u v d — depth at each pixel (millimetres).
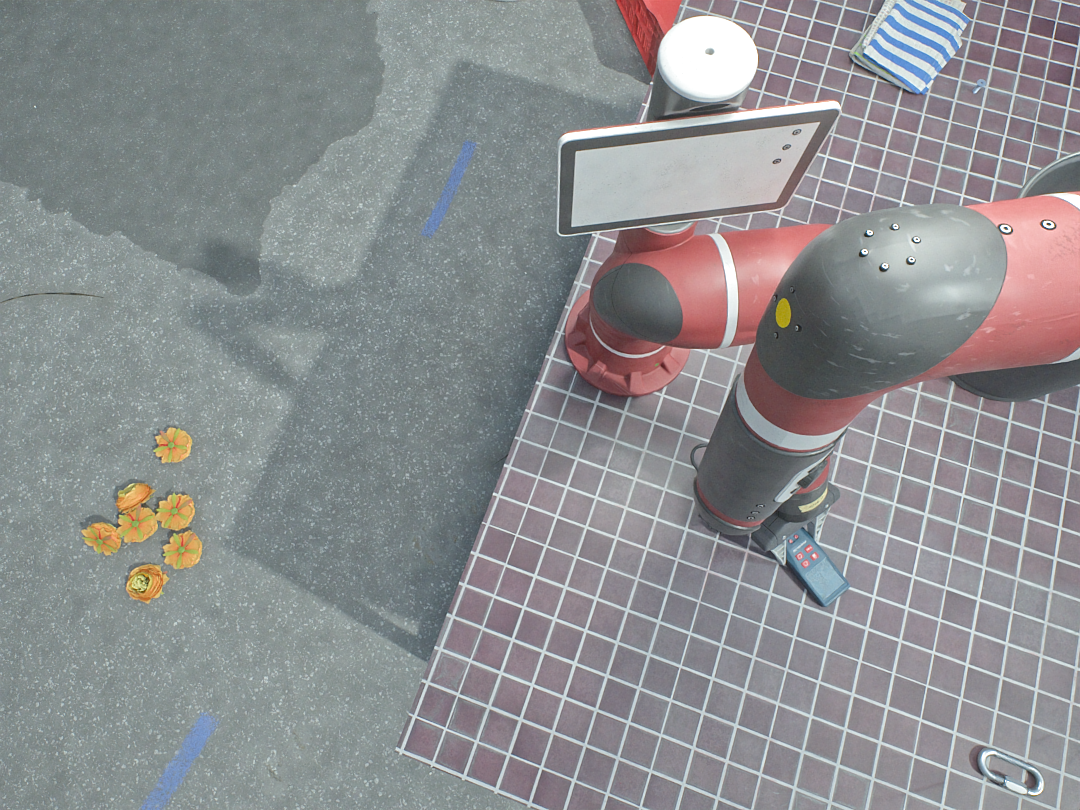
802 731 977
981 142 1248
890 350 389
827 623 1017
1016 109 1267
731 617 1021
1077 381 980
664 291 768
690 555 1047
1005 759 956
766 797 954
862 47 1290
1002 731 974
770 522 942
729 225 1206
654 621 1021
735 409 546
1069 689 989
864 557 1043
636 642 1012
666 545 1052
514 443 1100
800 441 510
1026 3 1334
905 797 952
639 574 1040
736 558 1045
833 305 391
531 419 1110
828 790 955
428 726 984
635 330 811
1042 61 1296
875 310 380
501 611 1027
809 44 1314
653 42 2171
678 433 1101
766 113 607
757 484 593
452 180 2166
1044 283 380
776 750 970
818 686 993
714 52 563
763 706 986
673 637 1014
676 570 1041
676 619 1021
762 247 767
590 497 1074
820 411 464
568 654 1009
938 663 1000
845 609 1023
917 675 996
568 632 1017
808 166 690
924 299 374
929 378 422
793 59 1304
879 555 1044
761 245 768
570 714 986
